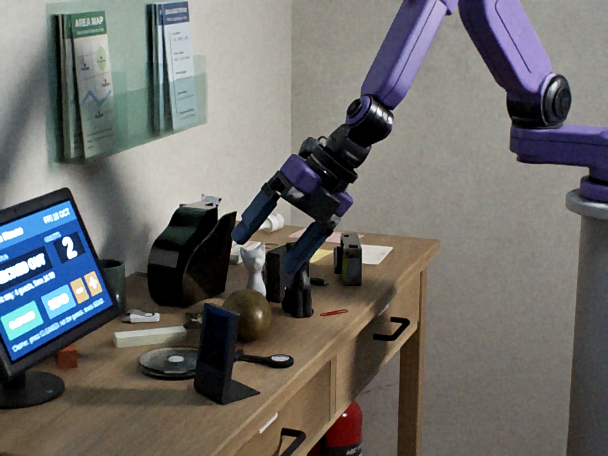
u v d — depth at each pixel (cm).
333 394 182.8
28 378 155.0
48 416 145.0
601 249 178.5
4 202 168.7
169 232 189.4
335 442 263.4
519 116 182.1
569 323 260.2
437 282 268.6
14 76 168.3
